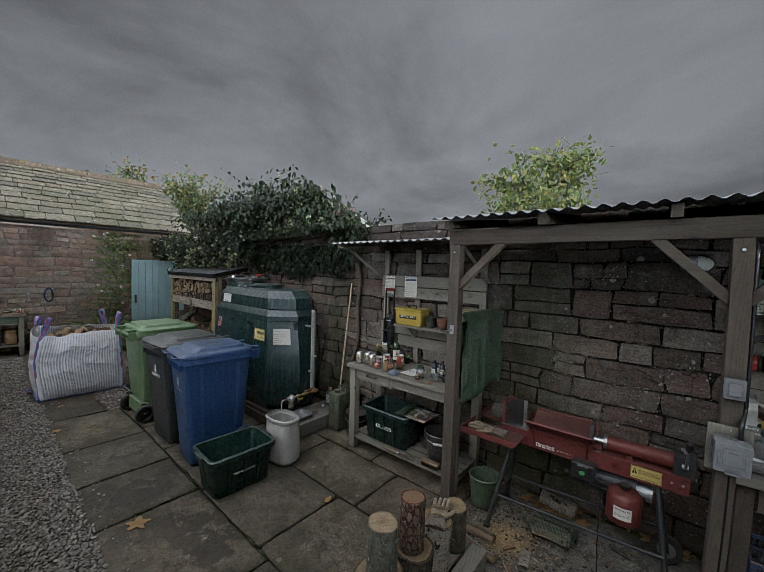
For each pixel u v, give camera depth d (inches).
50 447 124.44
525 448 111.49
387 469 120.69
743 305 53.81
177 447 129.26
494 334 107.34
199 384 115.52
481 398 118.80
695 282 83.92
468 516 97.37
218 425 121.49
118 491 102.04
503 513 98.87
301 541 86.31
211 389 118.61
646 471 75.59
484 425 95.35
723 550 55.09
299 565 79.02
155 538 84.83
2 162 297.49
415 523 64.29
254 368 156.22
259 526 90.90
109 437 134.18
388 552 56.67
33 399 166.88
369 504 101.51
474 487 100.83
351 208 182.20
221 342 126.52
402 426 121.47
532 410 109.96
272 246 202.77
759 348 75.78
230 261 213.87
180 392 117.17
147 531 87.05
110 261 297.16
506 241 79.53
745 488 61.75
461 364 97.75
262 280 185.45
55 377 168.58
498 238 80.75
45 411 154.18
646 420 90.78
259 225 212.32
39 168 316.98
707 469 82.35
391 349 147.57
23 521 87.29
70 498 97.49
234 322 172.86
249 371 161.73
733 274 54.56
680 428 86.03
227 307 175.89
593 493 98.79
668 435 87.63
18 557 76.32
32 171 310.40
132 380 155.45
